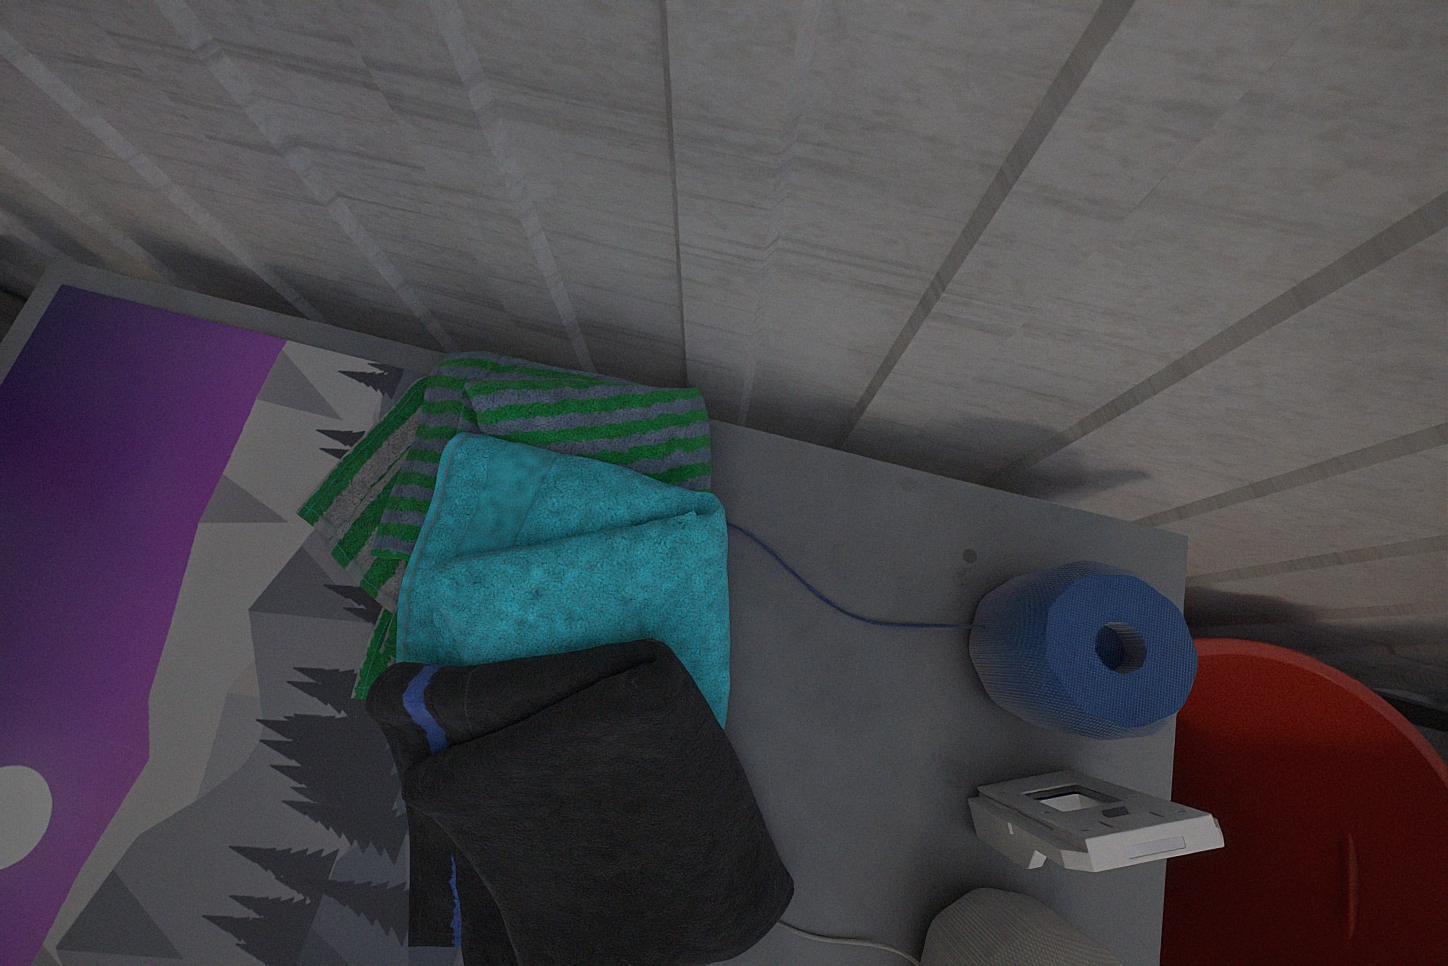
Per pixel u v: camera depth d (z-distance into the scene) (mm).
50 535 479
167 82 367
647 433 439
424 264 519
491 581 368
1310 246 286
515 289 498
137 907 414
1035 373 440
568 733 358
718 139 302
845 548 478
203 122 395
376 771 436
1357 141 237
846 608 466
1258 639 979
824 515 485
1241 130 244
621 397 440
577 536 385
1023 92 252
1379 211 261
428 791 363
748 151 304
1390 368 346
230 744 440
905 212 329
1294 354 340
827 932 412
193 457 495
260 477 491
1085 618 367
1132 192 271
